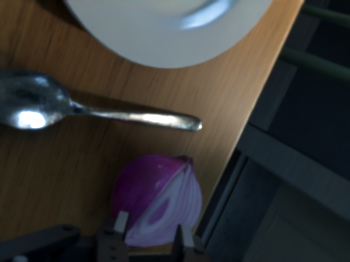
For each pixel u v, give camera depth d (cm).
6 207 28.8
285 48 66.8
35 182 29.2
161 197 30.8
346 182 116.9
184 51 29.3
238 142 150.7
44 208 30.5
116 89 29.6
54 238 17.0
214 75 34.0
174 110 33.3
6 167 27.5
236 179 160.2
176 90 32.5
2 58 24.5
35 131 27.6
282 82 140.3
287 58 66.4
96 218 33.6
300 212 136.6
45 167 29.1
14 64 25.0
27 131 27.3
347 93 122.8
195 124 34.8
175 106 33.1
